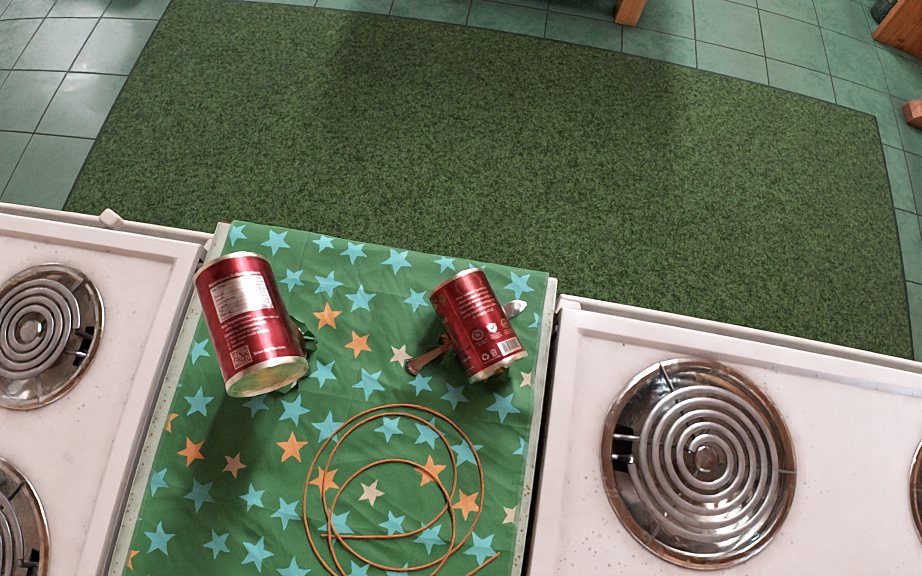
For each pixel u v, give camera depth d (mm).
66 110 1810
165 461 565
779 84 1918
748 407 577
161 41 1909
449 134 1784
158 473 560
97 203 1678
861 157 1816
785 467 570
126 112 1798
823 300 1624
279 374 458
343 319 621
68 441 562
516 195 1714
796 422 587
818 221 1718
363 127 1786
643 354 609
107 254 635
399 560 540
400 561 539
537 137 1788
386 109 1812
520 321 624
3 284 616
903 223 1738
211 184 1705
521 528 553
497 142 1778
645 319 729
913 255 1697
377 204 1692
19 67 1885
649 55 1934
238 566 533
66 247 637
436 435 581
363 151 1755
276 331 435
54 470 551
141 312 612
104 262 631
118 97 1823
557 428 574
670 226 1692
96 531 527
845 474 568
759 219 1711
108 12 1975
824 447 578
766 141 1817
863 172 1794
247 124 1783
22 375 569
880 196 1764
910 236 1722
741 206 1725
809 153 1809
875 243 1699
